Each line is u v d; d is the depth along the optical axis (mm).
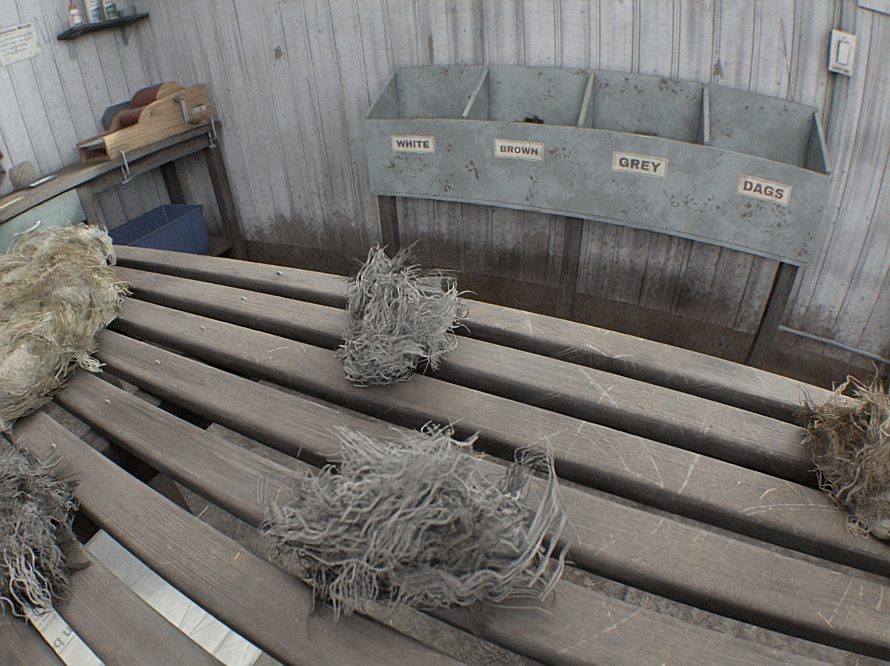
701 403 280
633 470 250
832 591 162
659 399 289
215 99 2031
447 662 187
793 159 976
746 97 967
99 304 455
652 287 1511
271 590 225
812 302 1168
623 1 1019
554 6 1135
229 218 2333
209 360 422
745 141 1042
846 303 1087
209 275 541
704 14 910
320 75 1703
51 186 1512
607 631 183
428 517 201
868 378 1141
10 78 1574
